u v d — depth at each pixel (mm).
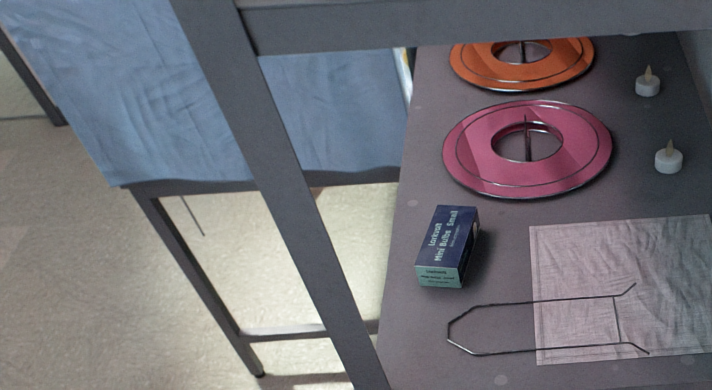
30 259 2742
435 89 1052
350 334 587
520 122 962
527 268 796
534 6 388
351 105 1547
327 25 387
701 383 690
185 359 2392
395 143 1625
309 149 1632
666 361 704
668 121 982
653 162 920
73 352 2425
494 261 804
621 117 991
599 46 1125
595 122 968
